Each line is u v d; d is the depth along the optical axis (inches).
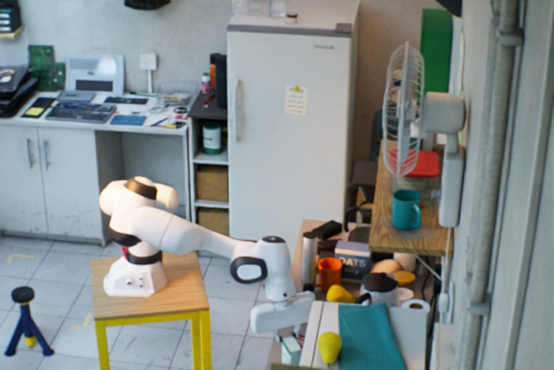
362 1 197.94
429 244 107.91
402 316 112.08
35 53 212.65
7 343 181.70
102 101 209.54
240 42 179.24
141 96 212.03
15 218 212.70
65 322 188.43
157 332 186.26
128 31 207.89
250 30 177.89
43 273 203.82
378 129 210.18
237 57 180.65
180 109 205.40
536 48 47.65
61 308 192.60
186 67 209.85
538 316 40.81
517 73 55.74
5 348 180.29
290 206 193.13
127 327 187.48
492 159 57.16
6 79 203.62
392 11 197.99
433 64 149.04
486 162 57.69
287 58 179.40
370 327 109.98
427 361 121.32
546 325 38.41
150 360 178.48
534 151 42.95
